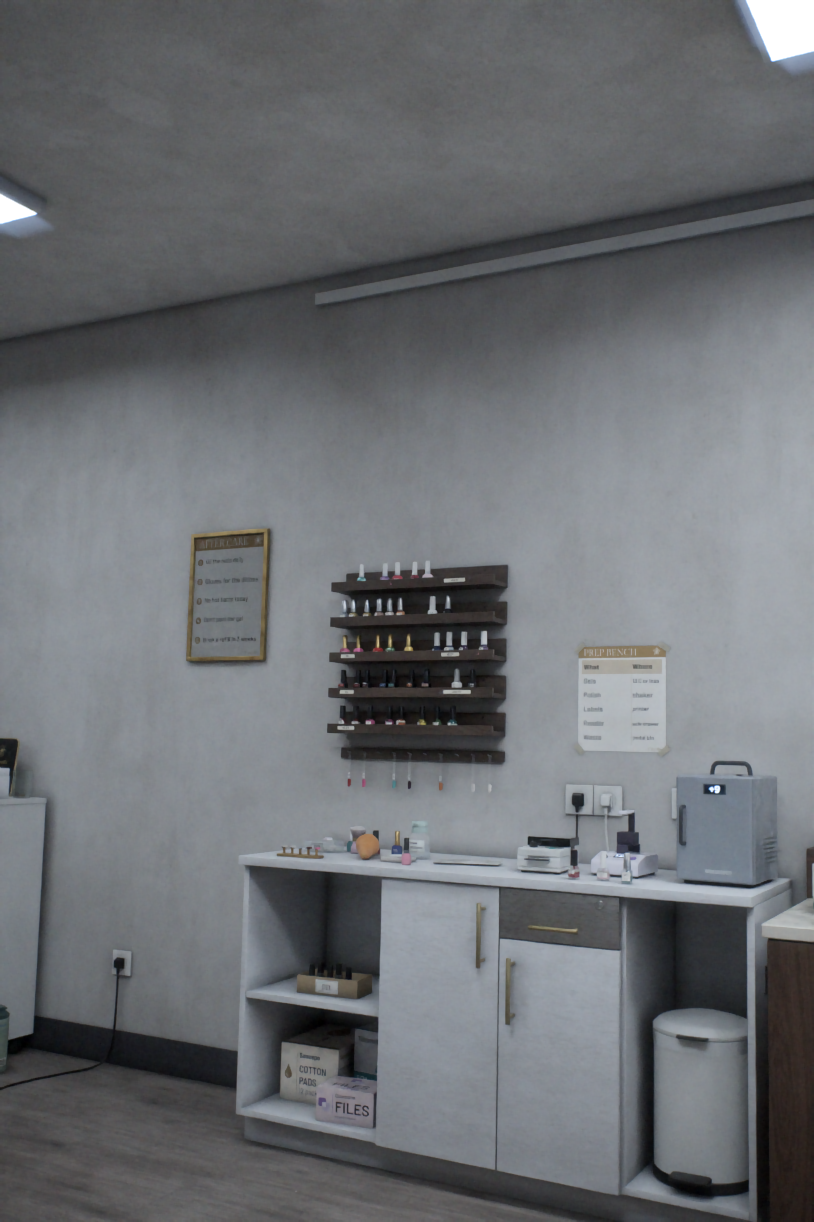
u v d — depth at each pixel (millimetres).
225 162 3276
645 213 3533
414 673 3691
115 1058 4146
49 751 4453
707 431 3380
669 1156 2852
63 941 4323
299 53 2747
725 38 2653
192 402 4300
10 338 4780
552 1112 2916
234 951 3963
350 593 3848
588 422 3557
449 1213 2901
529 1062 2957
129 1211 2871
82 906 4297
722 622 3303
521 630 3590
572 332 3613
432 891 3133
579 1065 2896
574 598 3519
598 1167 2848
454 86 2871
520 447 3655
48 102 2985
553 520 3578
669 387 3448
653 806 3341
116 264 4004
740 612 3282
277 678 3996
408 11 2580
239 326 4233
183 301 4331
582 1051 2896
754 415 3321
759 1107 2737
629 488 3474
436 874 3120
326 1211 2897
